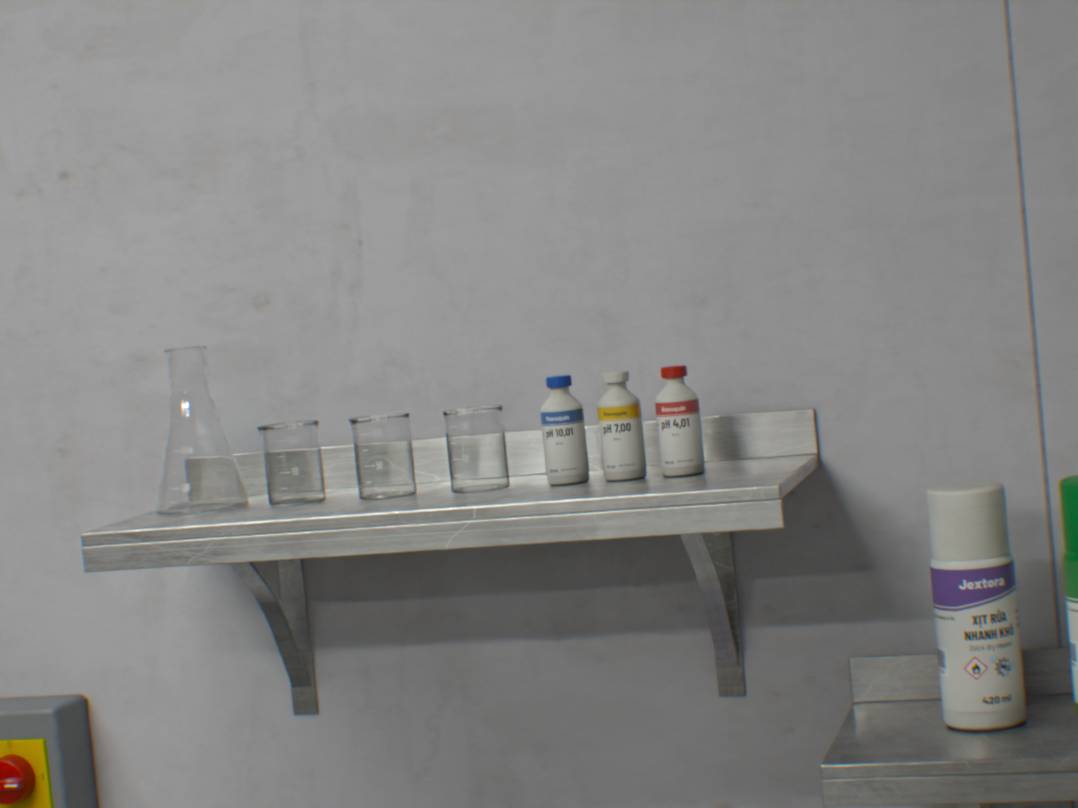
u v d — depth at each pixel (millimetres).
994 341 1783
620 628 1893
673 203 1845
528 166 1877
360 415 1941
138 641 2023
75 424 2020
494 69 1878
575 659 1907
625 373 1763
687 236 1845
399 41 1899
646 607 1885
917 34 1777
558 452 1771
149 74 1967
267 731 1995
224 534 1748
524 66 1870
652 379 1865
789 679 1856
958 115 1774
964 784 1603
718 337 1846
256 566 1983
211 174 1959
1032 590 1793
